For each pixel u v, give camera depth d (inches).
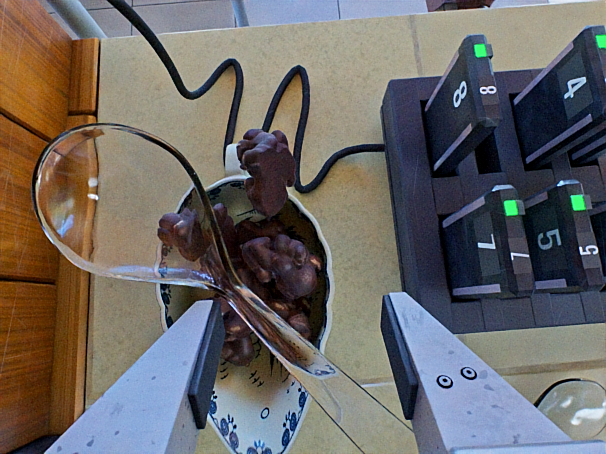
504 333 10.91
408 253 9.94
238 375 9.52
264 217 11.09
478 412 3.08
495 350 10.82
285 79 12.45
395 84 10.61
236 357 9.13
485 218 7.40
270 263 8.78
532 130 9.75
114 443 2.93
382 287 11.25
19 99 10.41
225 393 8.85
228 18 57.98
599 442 2.71
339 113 12.44
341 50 12.92
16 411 9.48
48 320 10.89
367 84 12.64
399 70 12.72
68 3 13.35
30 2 11.14
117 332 11.12
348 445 10.38
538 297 9.34
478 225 7.73
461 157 8.96
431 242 9.67
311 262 9.09
